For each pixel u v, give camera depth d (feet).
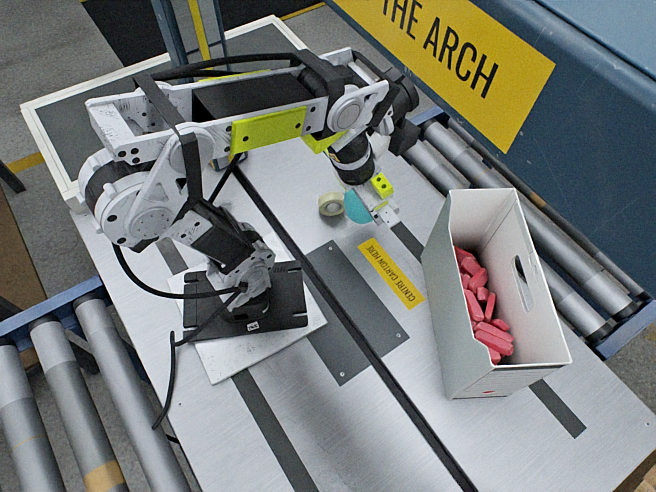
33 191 6.394
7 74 7.582
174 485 2.093
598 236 0.625
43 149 2.866
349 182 2.140
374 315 2.544
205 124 1.267
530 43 0.568
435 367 2.407
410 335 2.493
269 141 1.450
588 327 2.586
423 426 2.297
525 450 2.215
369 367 2.394
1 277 4.789
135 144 1.161
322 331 2.485
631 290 2.793
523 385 2.086
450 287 2.194
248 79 1.470
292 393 2.312
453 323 2.168
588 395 2.362
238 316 2.441
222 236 1.691
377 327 2.508
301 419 2.250
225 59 1.446
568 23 0.540
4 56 7.805
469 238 2.590
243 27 3.584
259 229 2.812
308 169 3.072
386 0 0.753
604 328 2.555
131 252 2.697
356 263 2.712
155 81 1.312
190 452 2.158
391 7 0.751
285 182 3.008
